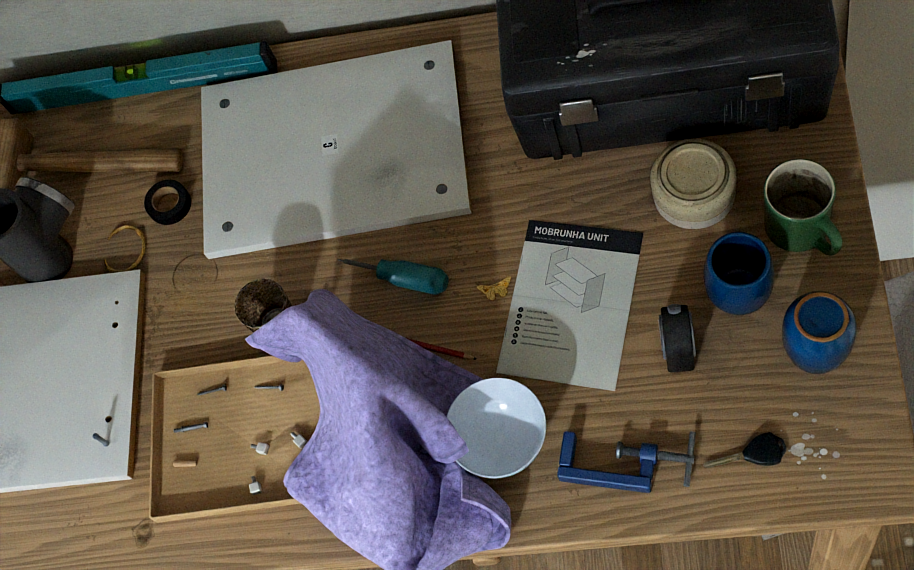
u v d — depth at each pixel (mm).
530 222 1730
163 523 1660
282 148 1827
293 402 1688
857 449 1537
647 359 1627
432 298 1714
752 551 2258
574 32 1619
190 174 1859
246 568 1617
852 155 1684
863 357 1579
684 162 1660
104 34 1923
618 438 1595
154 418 1699
